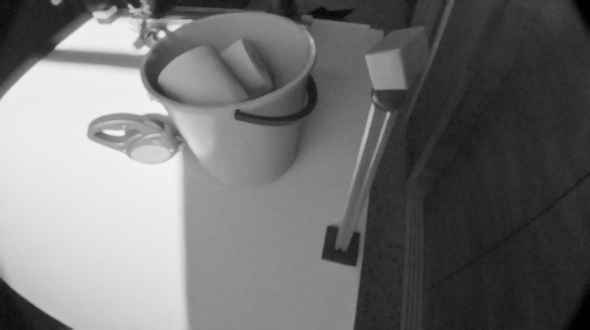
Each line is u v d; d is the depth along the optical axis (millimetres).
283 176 577
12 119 712
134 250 482
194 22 495
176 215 525
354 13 2672
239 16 514
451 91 1023
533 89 625
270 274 457
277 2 858
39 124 692
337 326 408
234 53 482
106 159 611
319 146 626
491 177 772
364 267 1204
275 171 538
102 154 621
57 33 1426
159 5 989
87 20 1502
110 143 518
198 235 500
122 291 437
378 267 1203
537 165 572
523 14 630
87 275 451
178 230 506
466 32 941
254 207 534
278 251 481
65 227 507
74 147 636
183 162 603
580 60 456
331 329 405
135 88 769
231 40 547
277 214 524
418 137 1407
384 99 204
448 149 1071
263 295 437
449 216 1024
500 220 682
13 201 541
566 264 423
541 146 567
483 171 827
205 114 353
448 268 932
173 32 474
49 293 427
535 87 617
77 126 681
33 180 576
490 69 775
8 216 517
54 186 566
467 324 714
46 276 445
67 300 422
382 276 1178
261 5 2811
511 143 695
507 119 733
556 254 457
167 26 995
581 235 402
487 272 687
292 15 930
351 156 607
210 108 347
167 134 555
